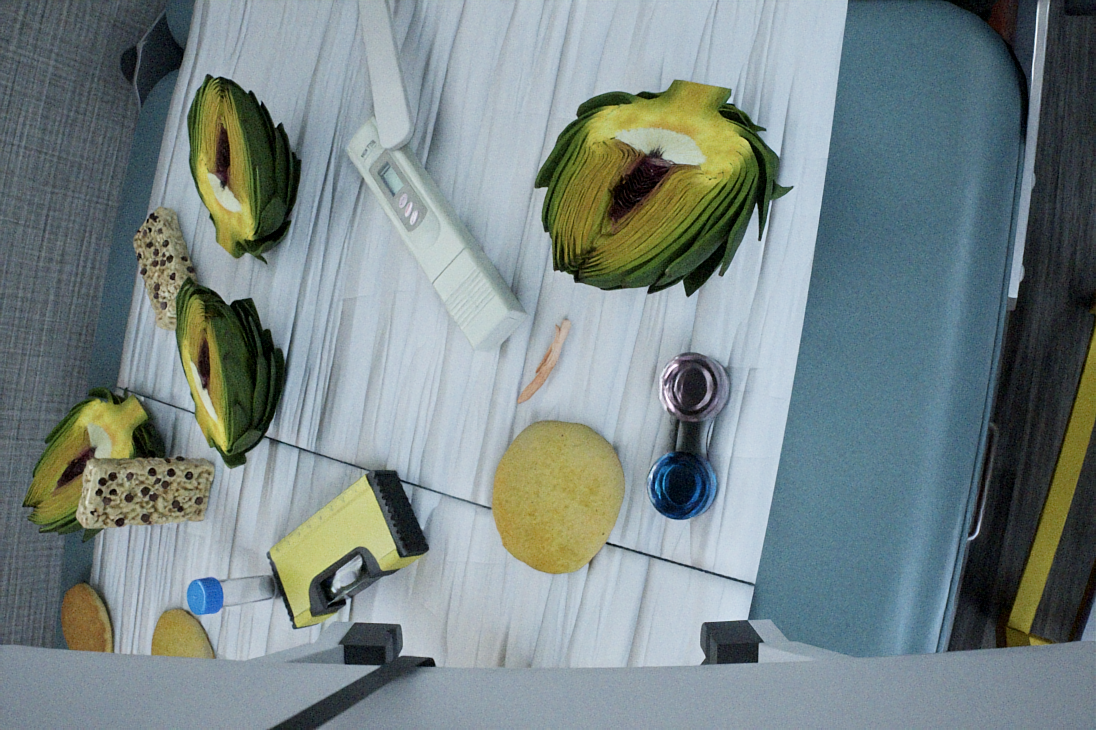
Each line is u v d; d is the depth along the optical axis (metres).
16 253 0.601
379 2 0.433
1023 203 0.311
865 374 0.303
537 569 0.360
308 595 0.416
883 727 0.089
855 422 0.303
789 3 0.328
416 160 0.421
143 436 0.503
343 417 0.440
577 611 0.354
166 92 0.582
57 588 0.670
